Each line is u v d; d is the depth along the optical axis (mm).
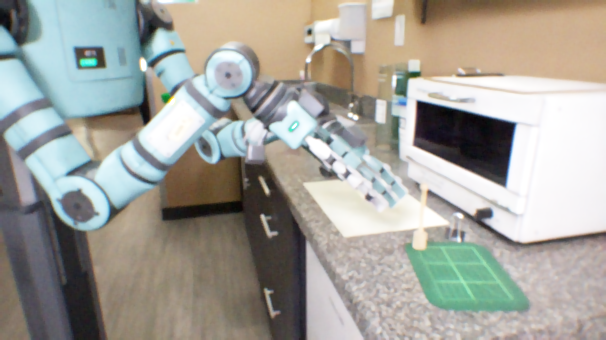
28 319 934
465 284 542
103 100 752
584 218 650
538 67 942
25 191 838
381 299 517
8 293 2083
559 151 595
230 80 503
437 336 450
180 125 540
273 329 1604
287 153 1244
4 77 544
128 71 812
